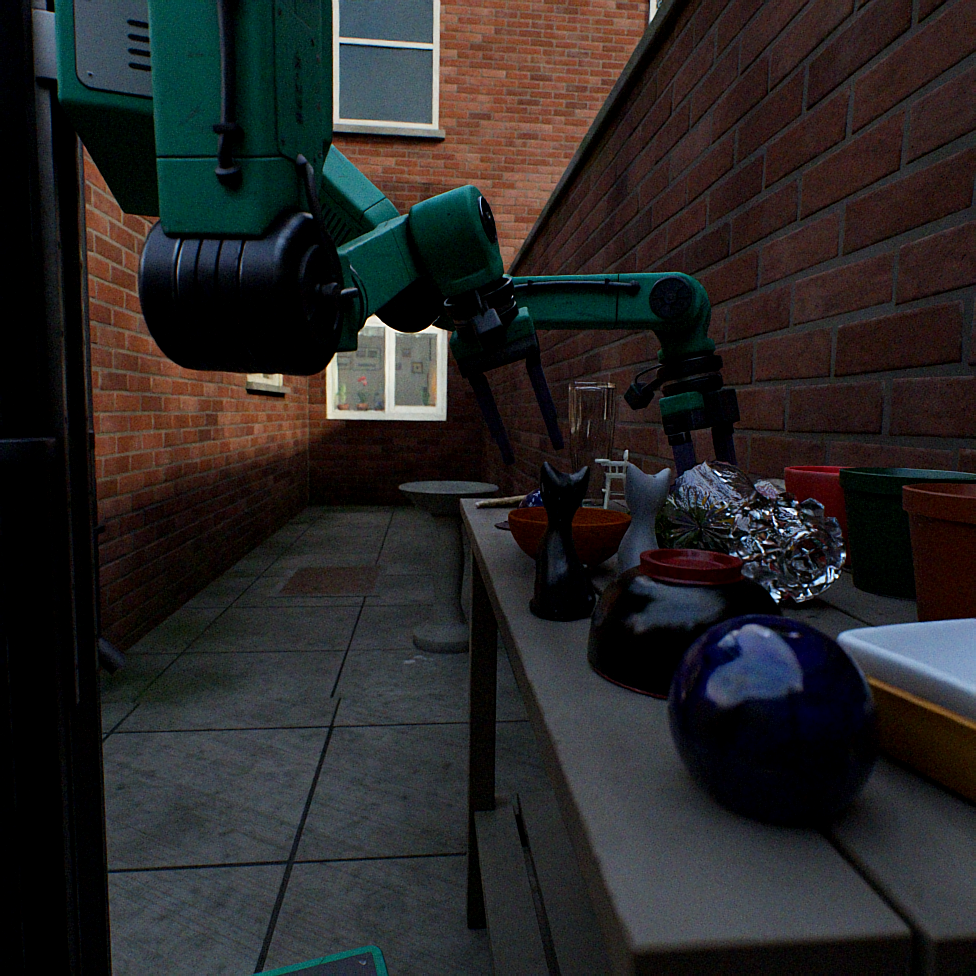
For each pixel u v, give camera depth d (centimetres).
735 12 120.5
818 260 94.4
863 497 60.2
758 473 110.9
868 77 83.8
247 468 432.9
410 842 146.9
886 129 80.5
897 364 78.3
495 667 118.3
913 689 29.5
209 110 34.1
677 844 24.8
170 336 37.0
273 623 294.7
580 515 72.9
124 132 44.1
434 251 61.8
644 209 171.0
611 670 39.5
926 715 28.2
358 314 47.7
